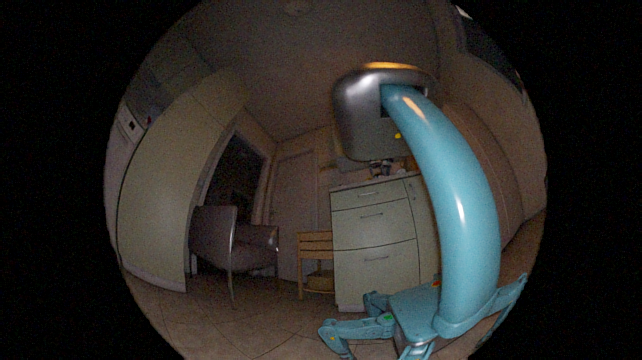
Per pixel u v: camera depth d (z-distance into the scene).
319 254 0.877
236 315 0.298
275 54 0.933
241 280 0.935
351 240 0.701
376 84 0.262
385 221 0.676
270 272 1.414
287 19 0.439
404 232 0.603
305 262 1.345
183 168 0.436
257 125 1.965
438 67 0.748
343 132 0.470
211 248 0.528
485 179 0.090
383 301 0.307
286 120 2.042
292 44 0.840
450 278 0.089
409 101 0.219
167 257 0.182
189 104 0.389
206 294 0.340
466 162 0.118
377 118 0.371
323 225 1.425
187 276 0.385
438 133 0.159
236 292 0.601
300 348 0.179
